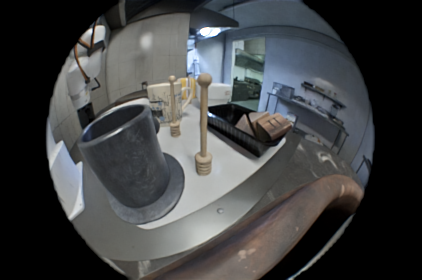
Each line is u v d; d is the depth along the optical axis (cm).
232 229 7.2
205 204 9.2
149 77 90.5
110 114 7.9
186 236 6.2
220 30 136.1
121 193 5.5
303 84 140.2
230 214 8.4
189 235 6.3
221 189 10.8
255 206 9.3
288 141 20.3
